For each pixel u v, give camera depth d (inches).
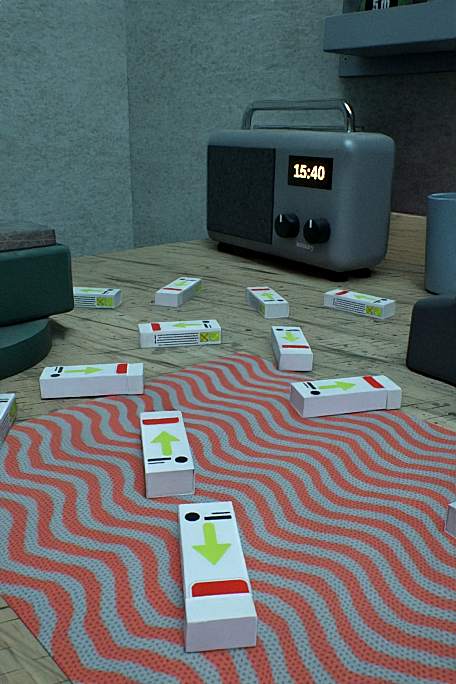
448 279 23.77
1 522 10.16
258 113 35.83
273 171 27.26
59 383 14.64
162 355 17.71
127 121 45.28
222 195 30.56
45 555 9.40
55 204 43.08
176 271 27.88
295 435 13.15
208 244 34.30
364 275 27.18
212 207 31.43
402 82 28.87
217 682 7.29
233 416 13.97
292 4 32.43
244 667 7.49
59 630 8.01
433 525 10.23
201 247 33.43
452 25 22.70
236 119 37.23
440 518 10.41
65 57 40.89
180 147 41.61
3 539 9.74
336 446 12.72
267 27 33.98
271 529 10.07
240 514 10.45
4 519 10.23
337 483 11.40
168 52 40.39
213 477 11.53
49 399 14.79
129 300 23.19
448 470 11.89
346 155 24.04
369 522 10.29
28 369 16.57
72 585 8.79
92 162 44.20
